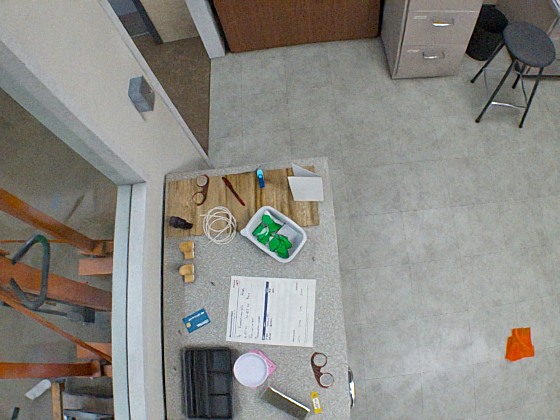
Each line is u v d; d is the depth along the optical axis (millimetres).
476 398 1907
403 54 2330
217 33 2632
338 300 1274
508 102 2451
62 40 865
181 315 1319
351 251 2273
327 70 2688
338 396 1175
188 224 1399
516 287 2072
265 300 1302
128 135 1241
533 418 1808
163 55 2927
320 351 1229
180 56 2899
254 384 1111
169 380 1251
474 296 2095
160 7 2612
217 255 1372
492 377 1931
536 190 2235
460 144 2397
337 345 1228
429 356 2027
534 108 2413
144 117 1377
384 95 2572
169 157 1604
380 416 1956
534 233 2154
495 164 2325
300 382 1204
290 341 1249
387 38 2544
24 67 722
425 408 1935
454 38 2172
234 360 1251
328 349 1228
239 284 1330
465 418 1880
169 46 2951
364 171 2418
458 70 2574
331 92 2626
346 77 2652
